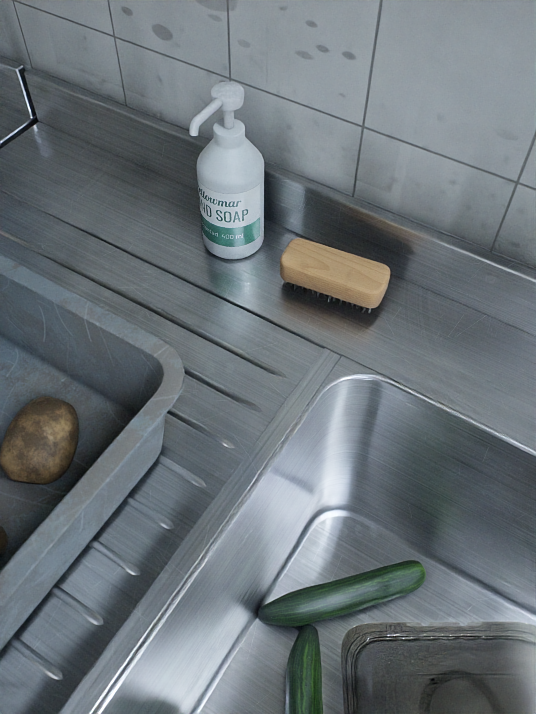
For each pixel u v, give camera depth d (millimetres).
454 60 540
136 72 745
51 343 611
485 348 666
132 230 763
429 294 708
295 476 678
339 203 693
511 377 645
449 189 627
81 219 773
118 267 733
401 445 698
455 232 657
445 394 633
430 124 591
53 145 855
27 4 764
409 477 729
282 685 730
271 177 721
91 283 718
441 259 671
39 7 757
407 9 532
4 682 486
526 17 489
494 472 644
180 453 597
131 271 729
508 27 500
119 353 555
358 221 696
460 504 711
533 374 647
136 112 779
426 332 677
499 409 624
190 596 541
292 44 611
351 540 828
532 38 496
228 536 563
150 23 685
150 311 696
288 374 649
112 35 725
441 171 619
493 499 673
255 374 649
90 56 767
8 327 638
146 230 763
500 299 665
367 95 606
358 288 660
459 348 666
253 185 663
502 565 745
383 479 761
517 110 540
